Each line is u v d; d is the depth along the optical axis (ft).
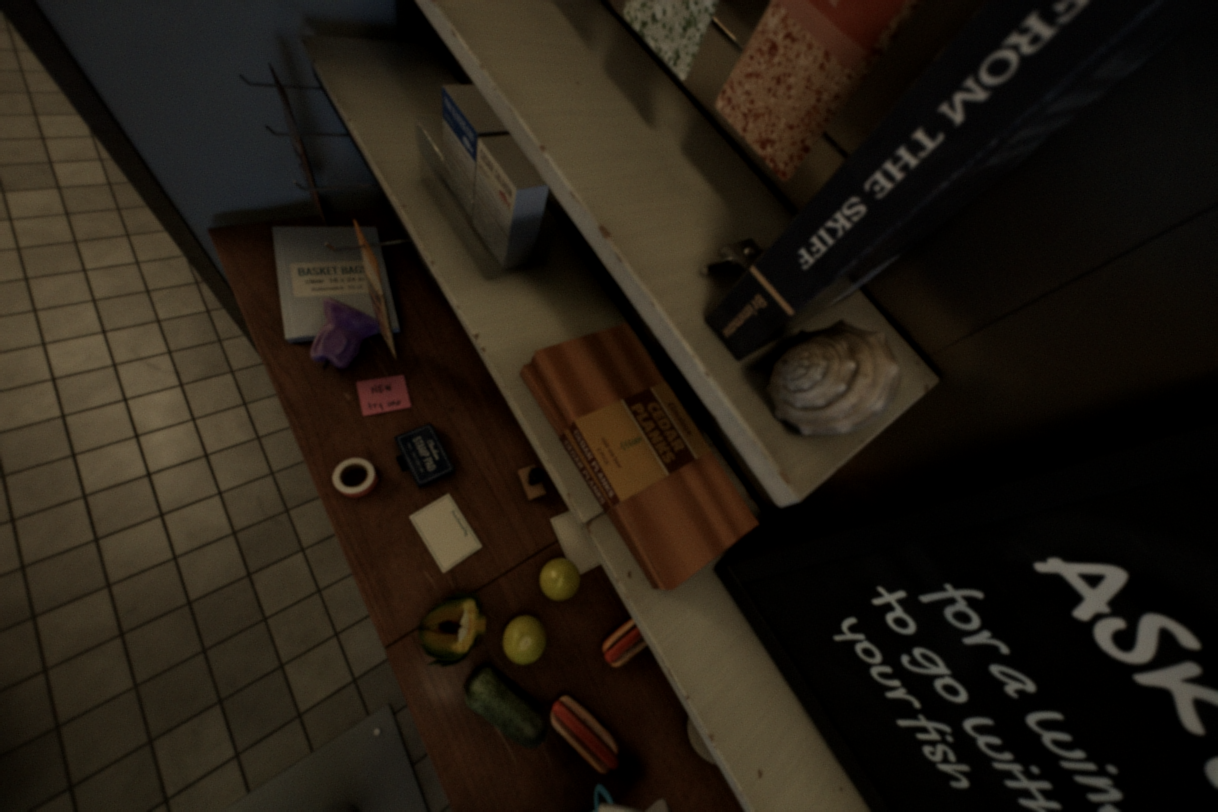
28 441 4.147
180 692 3.713
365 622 4.357
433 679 1.973
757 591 1.365
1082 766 0.877
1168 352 0.716
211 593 4.075
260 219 2.891
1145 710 0.786
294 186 2.825
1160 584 0.729
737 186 1.091
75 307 4.807
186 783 3.491
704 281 0.868
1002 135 0.411
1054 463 0.790
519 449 2.626
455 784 1.833
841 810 1.254
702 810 2.080
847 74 0.661
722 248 0.943
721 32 1.003
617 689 2.200
